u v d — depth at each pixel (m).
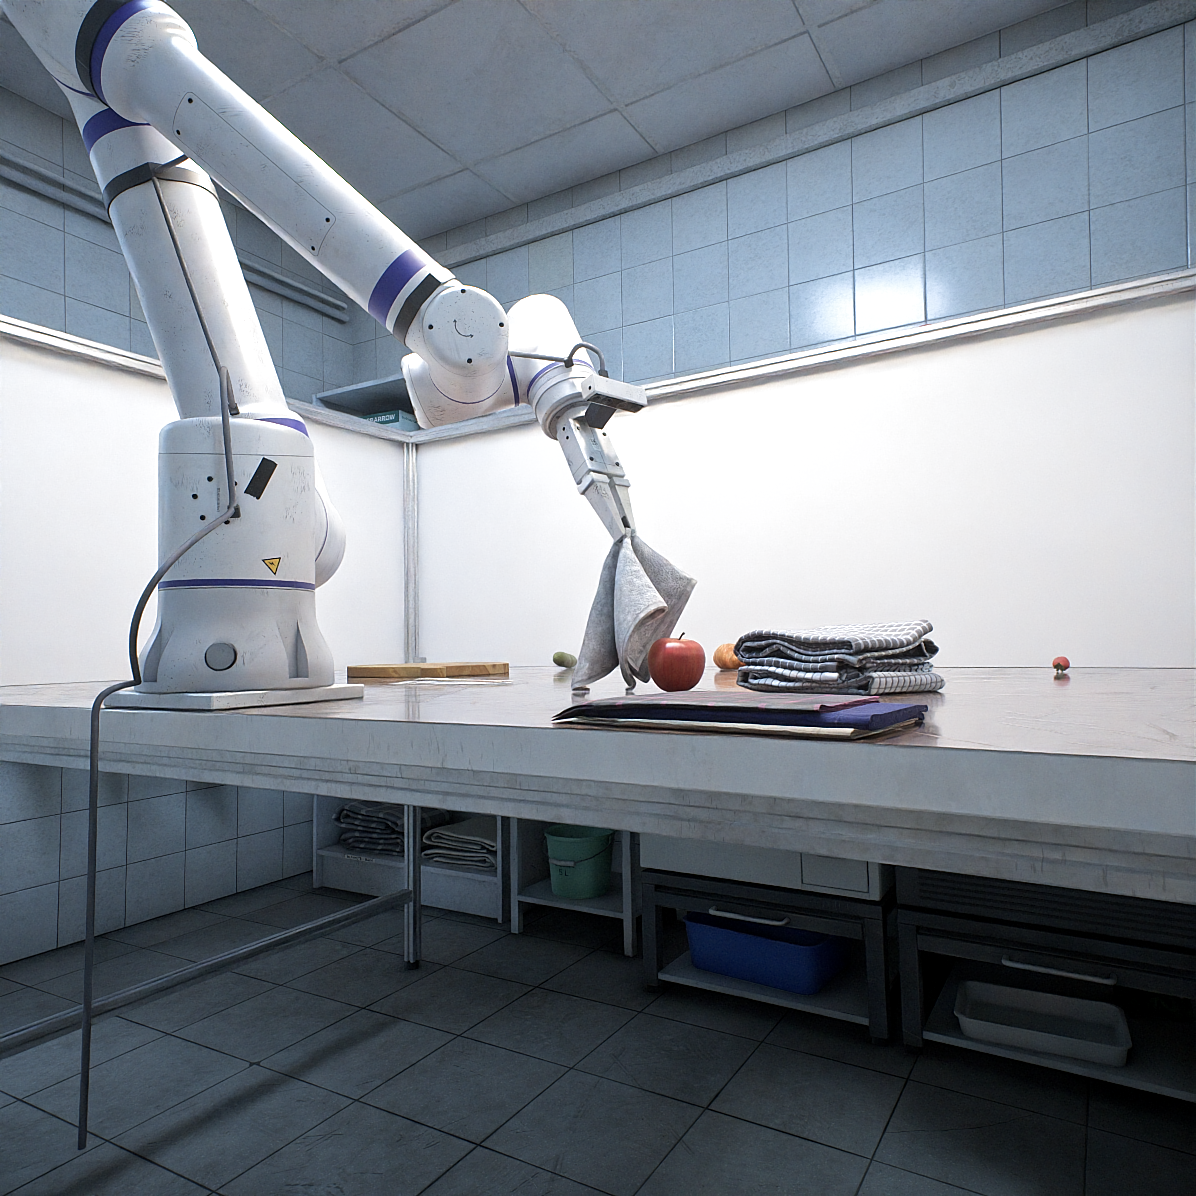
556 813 0.593
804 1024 1.979
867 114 2.539
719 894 2.114
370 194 3.143
